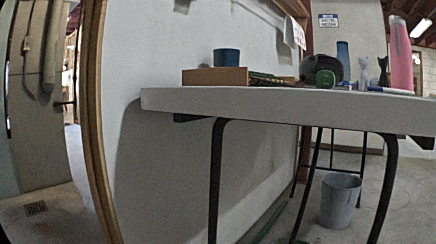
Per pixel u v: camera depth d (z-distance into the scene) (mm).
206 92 338
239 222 967
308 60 751
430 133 170
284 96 274
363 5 2055
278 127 1277
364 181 1553
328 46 2415
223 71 375
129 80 451
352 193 938
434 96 3434
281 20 1233
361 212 1106
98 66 382
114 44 406
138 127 484
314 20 2455
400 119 194
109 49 397
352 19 2179
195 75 408
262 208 1202
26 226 727
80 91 411
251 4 895
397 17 393
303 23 1304
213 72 386
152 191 527
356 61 2246
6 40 853
